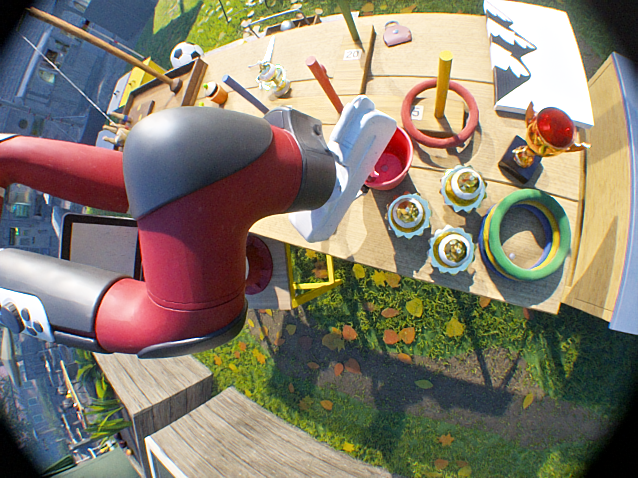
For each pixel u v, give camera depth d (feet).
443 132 1.144
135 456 3.741
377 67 1.390
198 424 3.566
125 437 3.915
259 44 1.902
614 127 1.073
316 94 1.585
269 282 2.431
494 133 1.071
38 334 0.402
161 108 2.530
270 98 1.775
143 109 2.698
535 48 0.867
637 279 0.847
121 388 3.609
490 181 1.089
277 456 3.334
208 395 5.164
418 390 3.268
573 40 0.724
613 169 1.146
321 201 0.750
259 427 3.949
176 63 3.463
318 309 4.148
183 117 0.387
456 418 2.931
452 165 1.178
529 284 0.962
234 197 0.473
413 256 1.254
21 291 0.388
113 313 0.481
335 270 4.050
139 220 0.423
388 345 3.563
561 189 0.894
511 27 0.924
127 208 1.048
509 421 2.518
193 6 7.594
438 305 3.275
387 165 1.316
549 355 2.401
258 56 1.889
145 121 0.365
